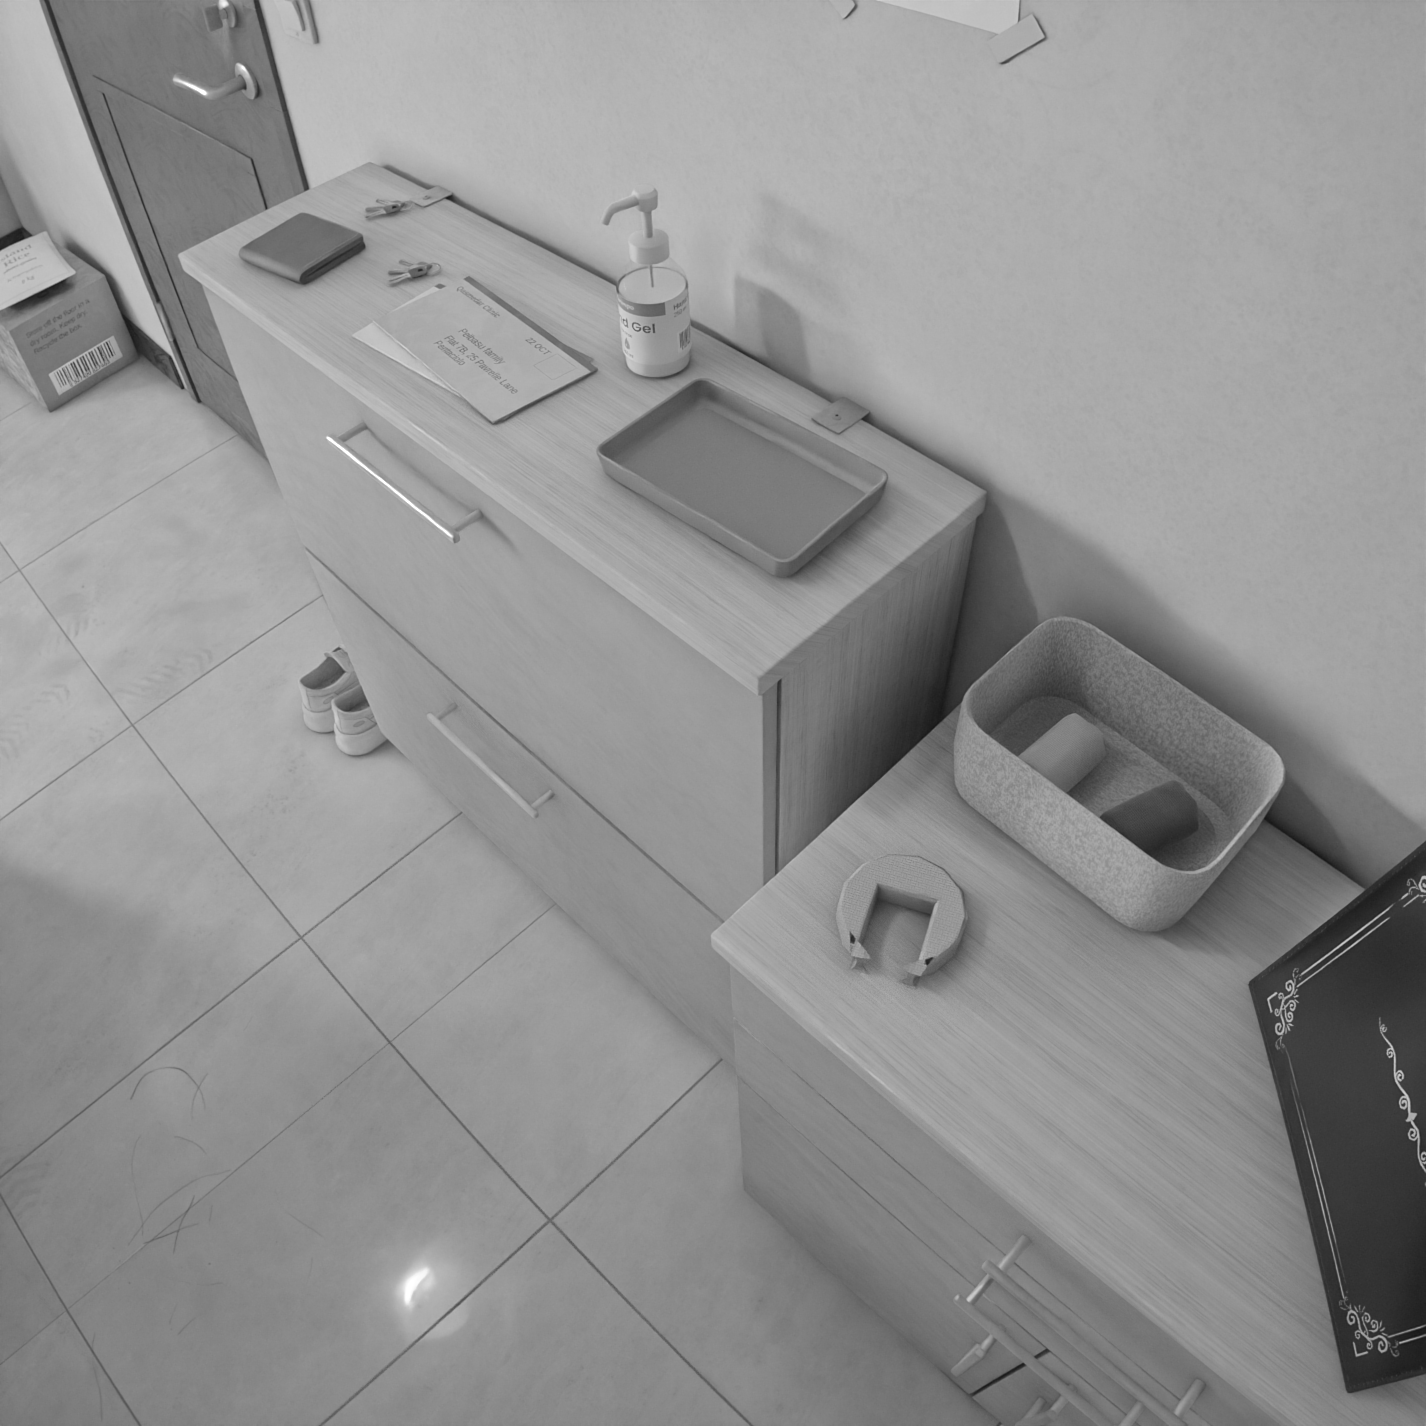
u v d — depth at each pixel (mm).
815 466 918
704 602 836
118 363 2692
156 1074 1603
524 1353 1373
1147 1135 737
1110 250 700
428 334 1048
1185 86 593
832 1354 1368
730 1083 1596
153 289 2340
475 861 1825
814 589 841
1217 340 683
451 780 1720
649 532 881
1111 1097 755
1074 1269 756
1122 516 830
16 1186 1488
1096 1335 809
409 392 1001
